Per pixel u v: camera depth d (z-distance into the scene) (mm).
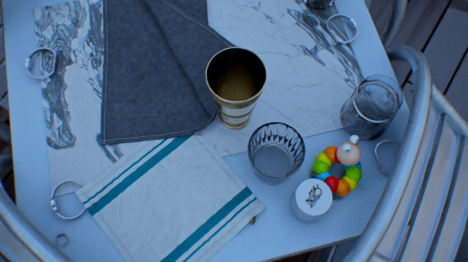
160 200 761
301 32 880
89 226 745
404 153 658
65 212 753
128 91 828
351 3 908
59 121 809
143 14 888
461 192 771
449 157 771
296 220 751
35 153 790
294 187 772
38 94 831
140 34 871
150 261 725
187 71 827
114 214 752
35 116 815
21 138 800
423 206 717
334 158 759
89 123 808
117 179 770
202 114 812
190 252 730
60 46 865
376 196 767
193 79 817
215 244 735
